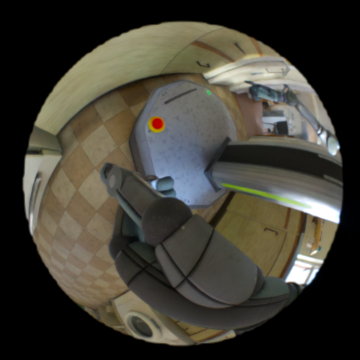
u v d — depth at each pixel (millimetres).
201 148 346
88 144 288
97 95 174
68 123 172
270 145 249
